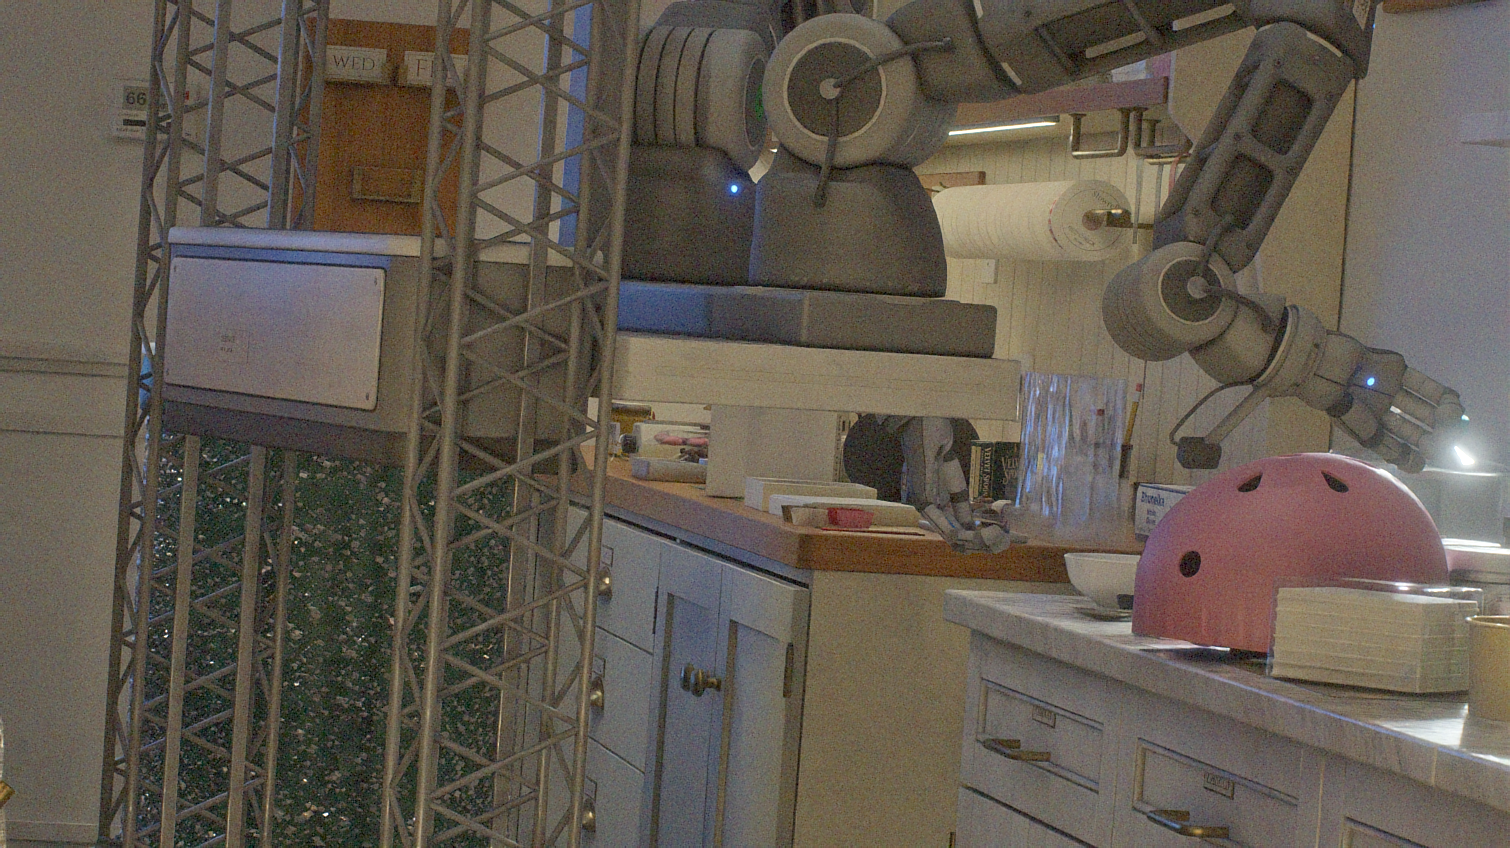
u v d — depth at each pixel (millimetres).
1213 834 3278
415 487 2898
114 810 3339
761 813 4674
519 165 2927
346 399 2969
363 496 4687
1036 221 5376
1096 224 5303
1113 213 5185
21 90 6532
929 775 4591
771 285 3128
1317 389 2908
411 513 2901
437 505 2855
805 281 3106
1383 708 3039
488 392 2940
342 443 2988
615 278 2906
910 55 3109
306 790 4689
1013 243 5530
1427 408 2955
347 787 4695
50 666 6572
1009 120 5303
